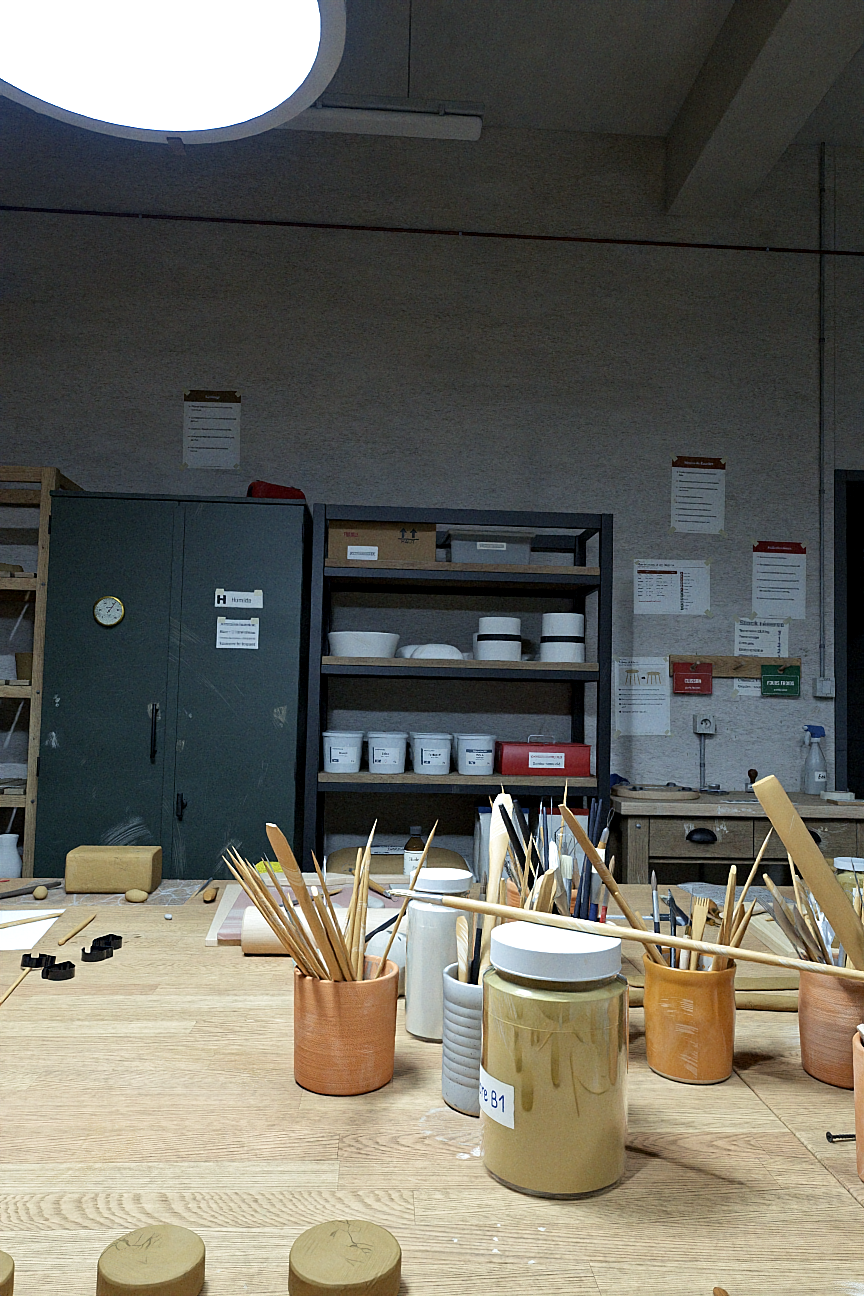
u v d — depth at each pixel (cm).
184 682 291.9
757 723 353.5
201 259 350.6
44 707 288.9
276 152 354.7
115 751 289.4
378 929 114.8
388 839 342.4
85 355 345.8
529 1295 56.2
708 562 355.7
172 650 291.6
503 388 354.9
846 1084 87.7
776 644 355.6
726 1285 57.7
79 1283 56.5
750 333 362.2
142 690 291.0
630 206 362.1
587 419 356.2
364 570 303.0
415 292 354.9
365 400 351.3
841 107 345.6
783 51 271.8
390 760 303.9
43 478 302.8
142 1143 74.1
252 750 292.0
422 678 342.9
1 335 344.3
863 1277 58.9
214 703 292.1
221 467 346.4
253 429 348.1
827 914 83.7
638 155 363.5
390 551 309.4
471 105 257.0
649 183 363.1
